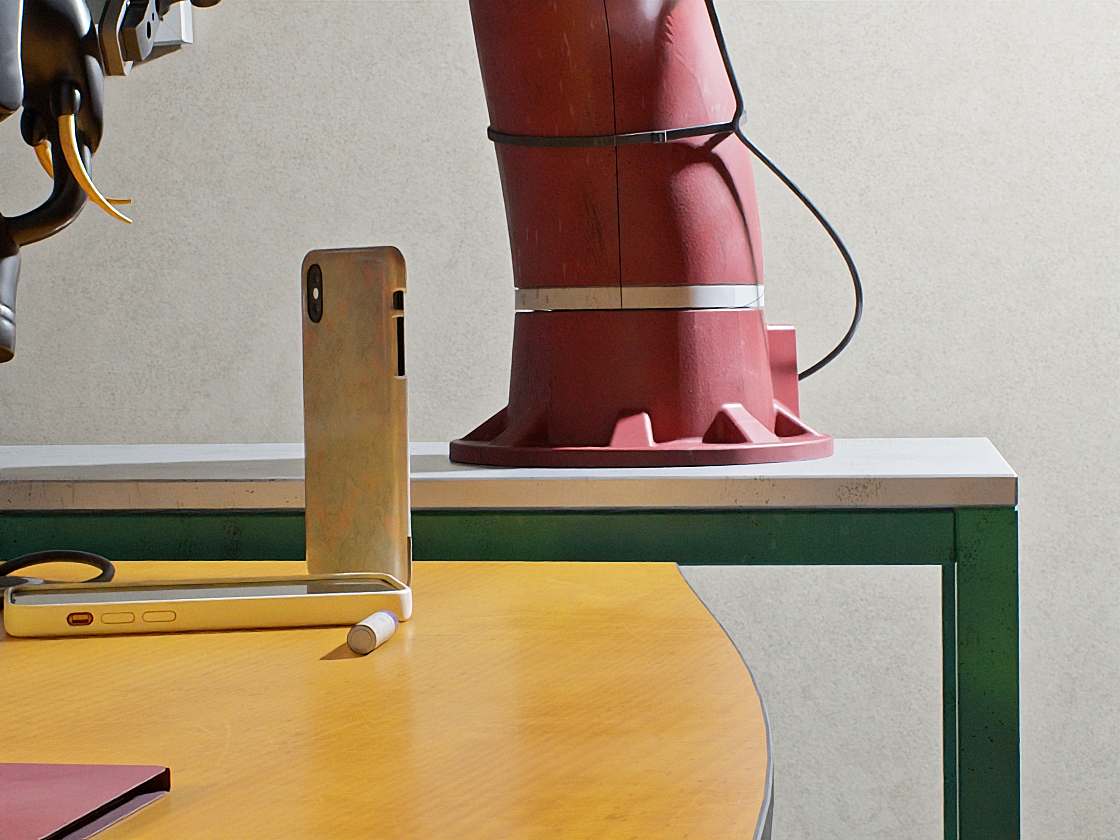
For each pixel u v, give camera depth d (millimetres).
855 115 2048
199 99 2184
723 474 1259
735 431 1351
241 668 859
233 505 1280
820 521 1248
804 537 1249
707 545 1255
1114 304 2005
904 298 2045
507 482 1264
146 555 1288
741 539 1253
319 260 1098
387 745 703
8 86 844
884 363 2051
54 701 792
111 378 2215
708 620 971
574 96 1344
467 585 1106
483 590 1086
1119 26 1995
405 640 925
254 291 2179
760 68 2065
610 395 1353
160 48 2191
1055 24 2007
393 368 1057
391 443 1059
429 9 2131
